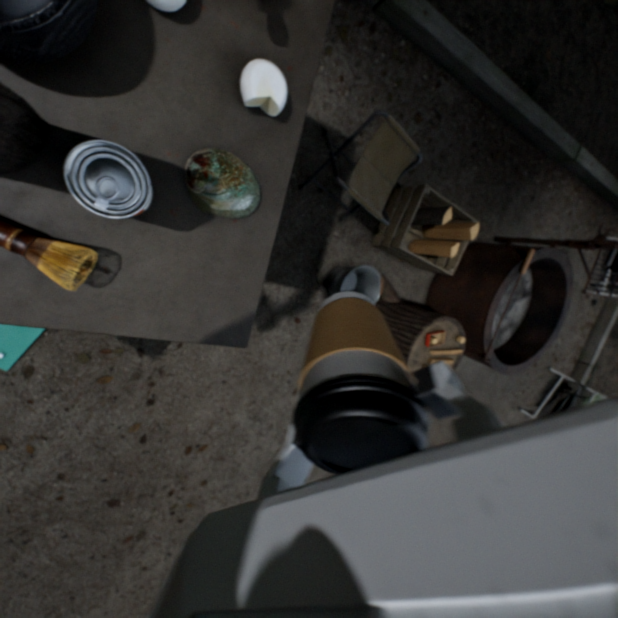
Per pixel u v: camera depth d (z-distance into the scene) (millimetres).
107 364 1338
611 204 2676
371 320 174
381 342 156
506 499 77
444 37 1464
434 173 1801
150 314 471
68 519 1456
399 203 1621
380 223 1713
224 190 433
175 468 1620
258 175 481
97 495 1480
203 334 515
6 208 371
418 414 130
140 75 389
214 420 1638
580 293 2901
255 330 1592
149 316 471
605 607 55
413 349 1461
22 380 1225
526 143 2049
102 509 1513
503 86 1694
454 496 85
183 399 1530
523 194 2177
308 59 467
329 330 169
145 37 381
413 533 86
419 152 1235
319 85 1390
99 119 384
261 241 512
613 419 74
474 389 2617
